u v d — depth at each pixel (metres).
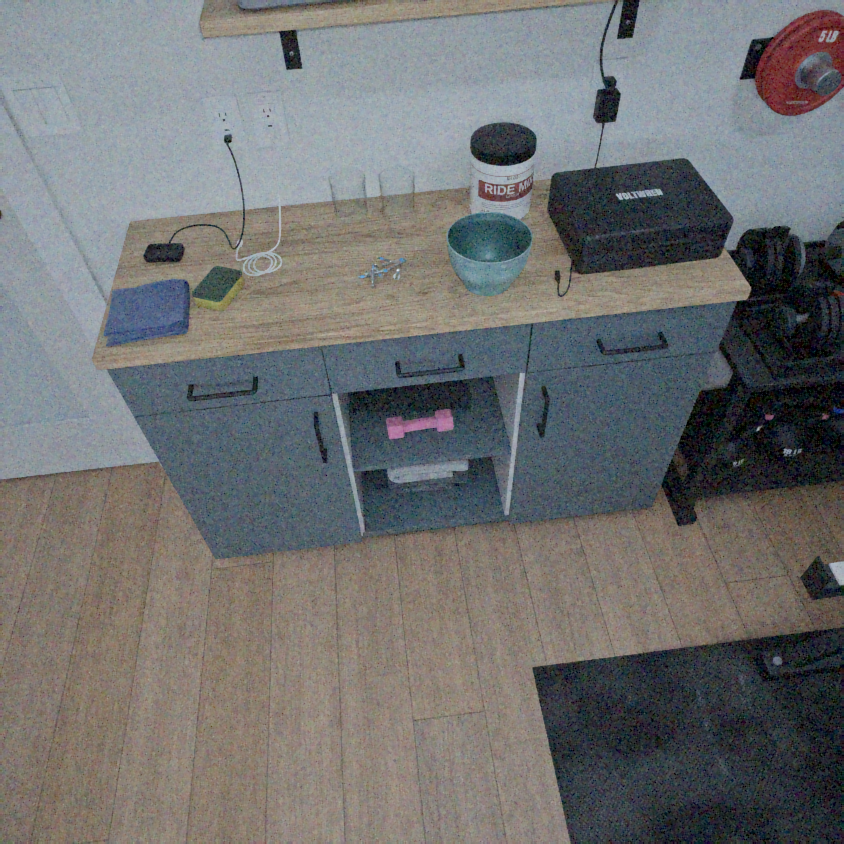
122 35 1.250
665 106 1.472
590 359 1.418
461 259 1.232
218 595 1.917
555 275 1.339
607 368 1.446
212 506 1.677
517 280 1.345
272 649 1.811
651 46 1.371
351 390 1.410
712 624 1.802
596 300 1.297
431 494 1.962
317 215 1.519
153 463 2.227
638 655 1.750
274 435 1.494
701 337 1.405
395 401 1.786
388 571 1.942
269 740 1.665
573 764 1.595
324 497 1.702
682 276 1.331
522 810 1.546
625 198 1.346
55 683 1.778
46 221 1.500
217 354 1.278
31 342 1.796
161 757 1.651
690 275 1.332
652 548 1.952
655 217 1.303
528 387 1.465
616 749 1.611
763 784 1.551
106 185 1.469
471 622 1.834
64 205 1.494
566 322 1.329
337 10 1.078
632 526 2.000
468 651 1.784
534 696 1.704
